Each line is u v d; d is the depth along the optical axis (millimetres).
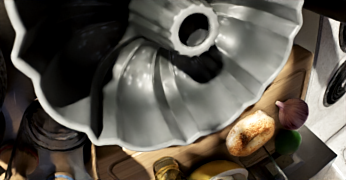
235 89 250
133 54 239
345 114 624
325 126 618
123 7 196
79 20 195
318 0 239
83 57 210
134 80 258
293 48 351
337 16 226
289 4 193
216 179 319
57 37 170
